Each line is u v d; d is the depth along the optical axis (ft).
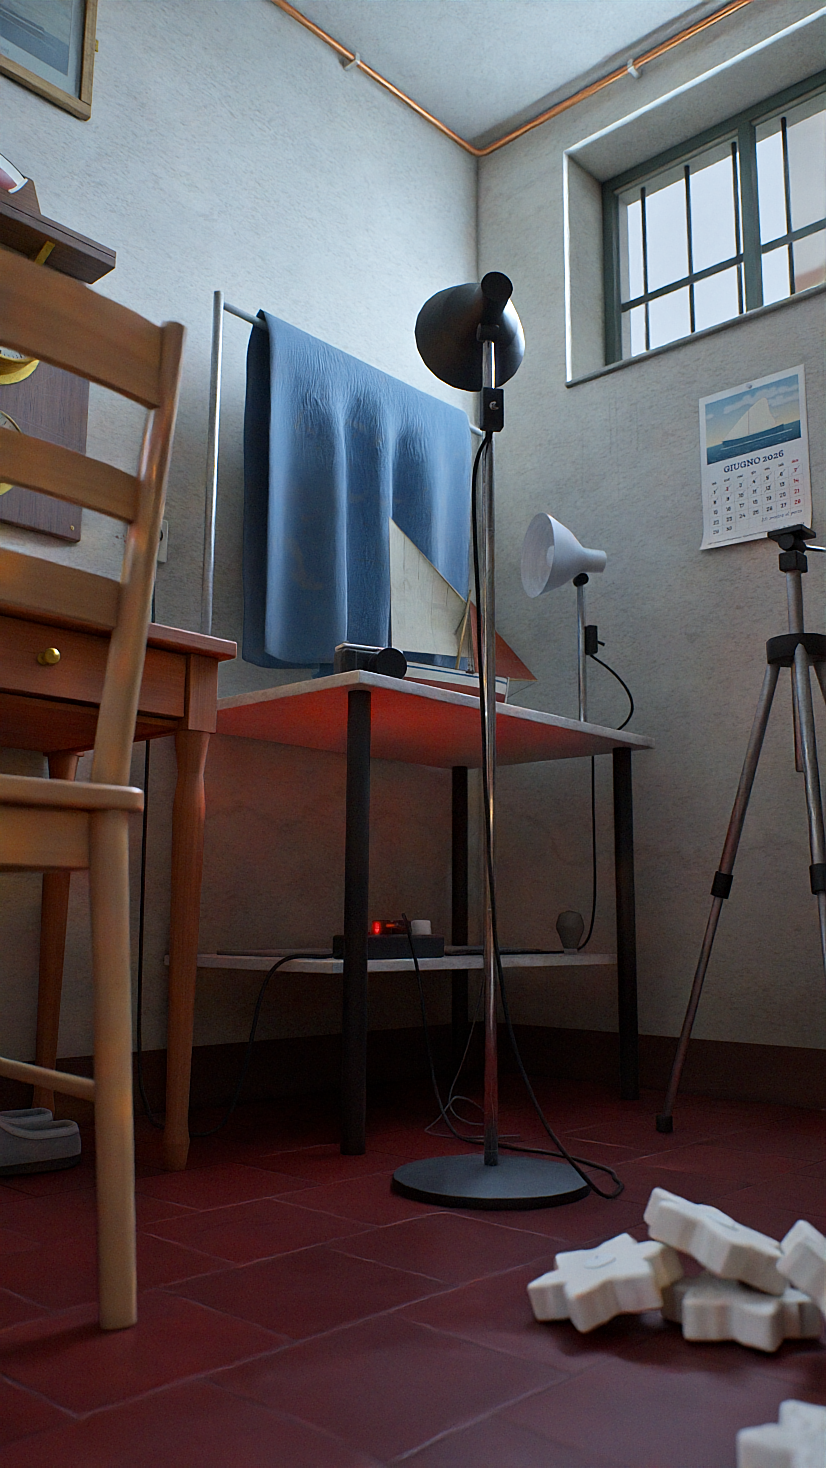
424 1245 3.946
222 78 7.903
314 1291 3.444
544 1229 4.165
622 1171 5.157
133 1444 2.427
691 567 8.051
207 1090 6.909
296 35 8.504
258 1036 7.240
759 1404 2.654
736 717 7.666
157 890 6.803
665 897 7.862
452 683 7.116
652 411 8.445
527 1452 2.404
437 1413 2.592
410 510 8.074
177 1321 3.176
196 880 5.314
